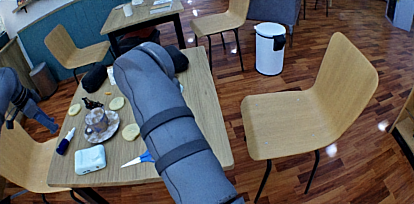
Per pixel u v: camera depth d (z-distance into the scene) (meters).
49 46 1.548
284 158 1.355
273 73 1.946
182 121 0.269
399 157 1.118
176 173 0.236
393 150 1.177
